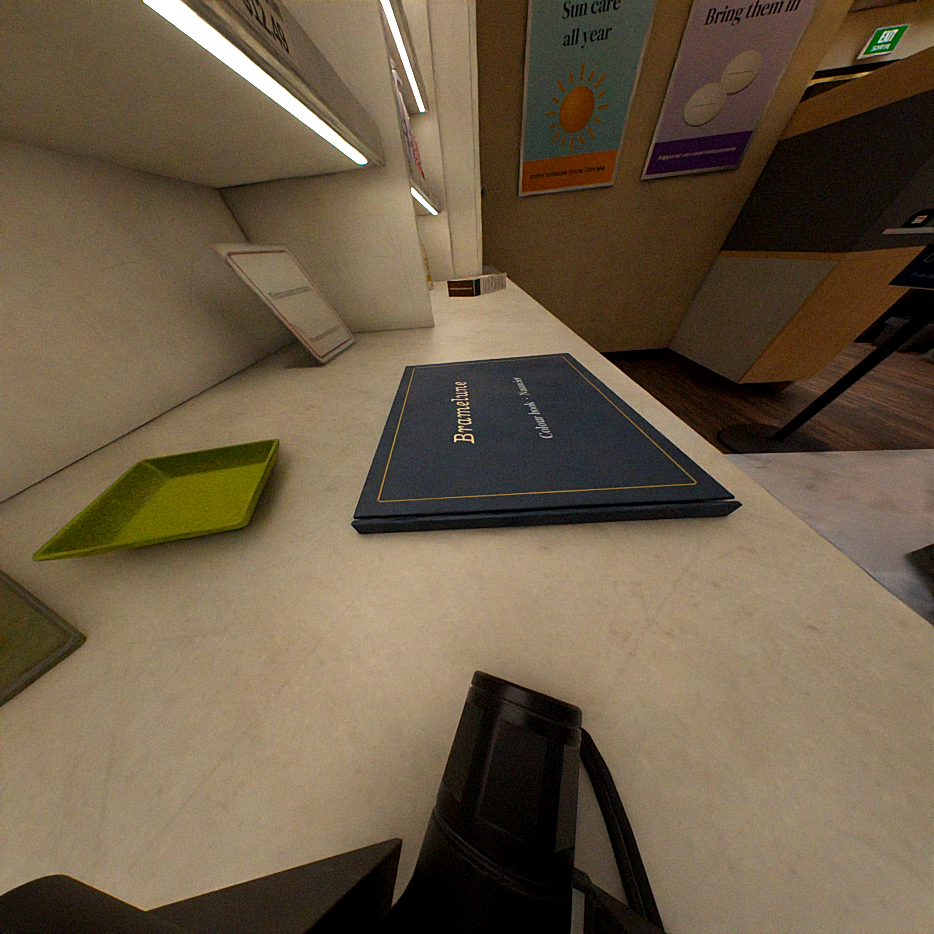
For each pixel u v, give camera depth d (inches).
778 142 54.01
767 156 55.54
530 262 70.89
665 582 4.19
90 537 5.35
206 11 4.45
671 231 65.24
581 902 2.24
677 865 2.33
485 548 4.91
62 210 8.52
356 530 5.22
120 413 9.62
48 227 8.22
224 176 12.25
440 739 3.05
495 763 2.18
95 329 9.11
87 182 9.12
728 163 56.13
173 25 4.52
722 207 61.70
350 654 3.77
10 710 3.59
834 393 41.93
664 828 2.48
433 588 4.41
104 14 4.32
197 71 5.74
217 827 2.69
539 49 46.46
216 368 13.28
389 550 5.05
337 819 2.67
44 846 2.69
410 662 3.64
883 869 2.24
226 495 6.38
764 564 4.28
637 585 4.18
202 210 13.04
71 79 5.60
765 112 51.00
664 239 66.46
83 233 8.96
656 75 48.43
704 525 4.91
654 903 2.17
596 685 3.30
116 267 9.74
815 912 2.13
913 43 121.87
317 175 13.46
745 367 63.21
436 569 4.67
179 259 11.88
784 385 66.17
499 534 5.12
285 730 3.21
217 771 3.00
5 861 2.64
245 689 3.56
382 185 13.68
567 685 3.32
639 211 62.60
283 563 5.02
